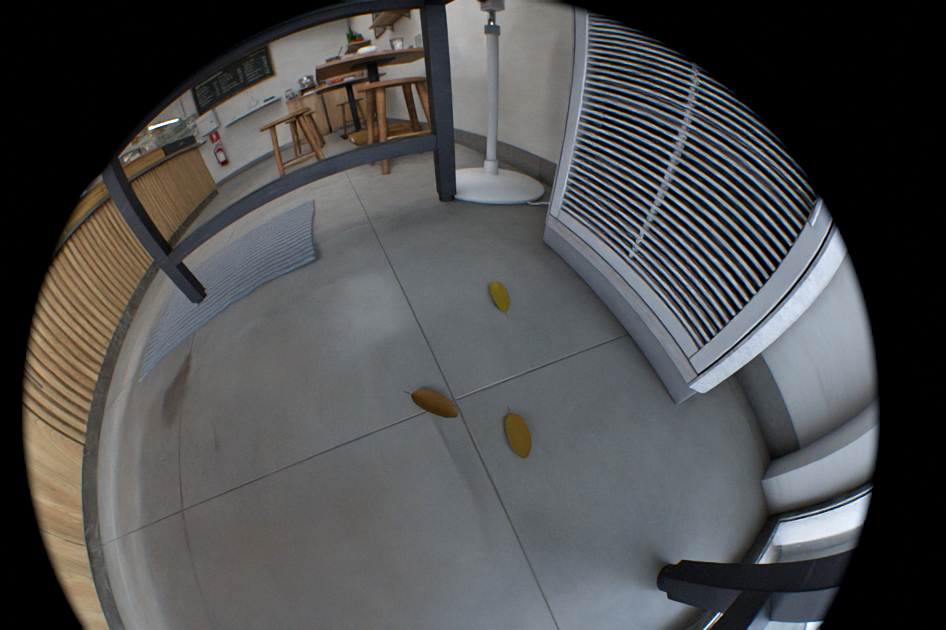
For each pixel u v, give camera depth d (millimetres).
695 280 226
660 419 358
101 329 408
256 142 1638
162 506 325
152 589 238
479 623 270
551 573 290
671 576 233
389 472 351
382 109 501
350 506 334
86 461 287
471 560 304
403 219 590
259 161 1973
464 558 305
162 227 774
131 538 280
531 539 309
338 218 631
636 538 294
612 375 391
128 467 358
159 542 292
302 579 294
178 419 402
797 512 159
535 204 607
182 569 277
